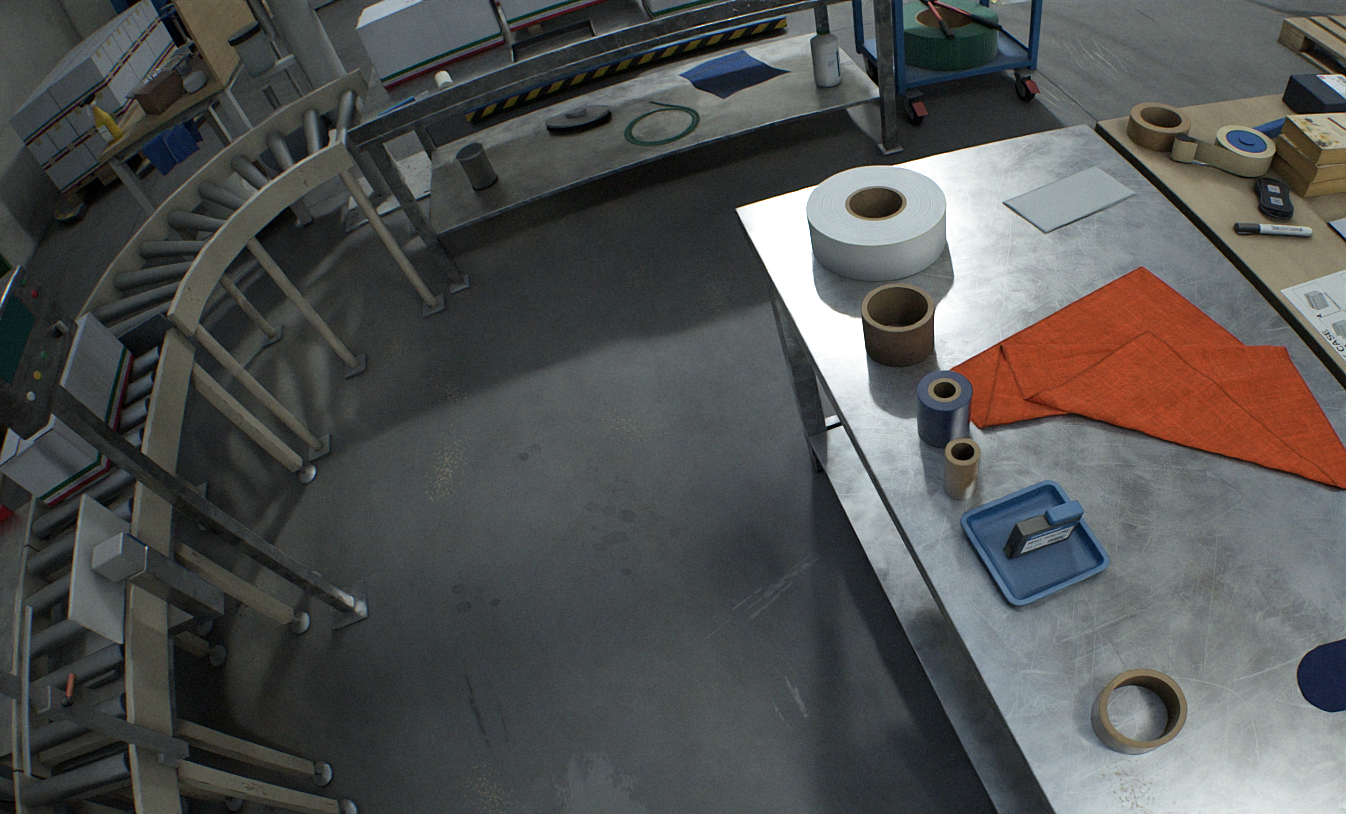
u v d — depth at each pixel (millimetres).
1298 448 995
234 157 1844
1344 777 777
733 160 2642
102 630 933
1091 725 829
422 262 2475
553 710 1683
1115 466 991
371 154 1821
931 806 1567
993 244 1197
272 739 1621
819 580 1834
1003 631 888
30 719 962
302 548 1908
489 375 2186
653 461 2012
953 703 1503
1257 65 2988
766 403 2091
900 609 1605
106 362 1265
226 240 1581
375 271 2475
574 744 1643
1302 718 816
